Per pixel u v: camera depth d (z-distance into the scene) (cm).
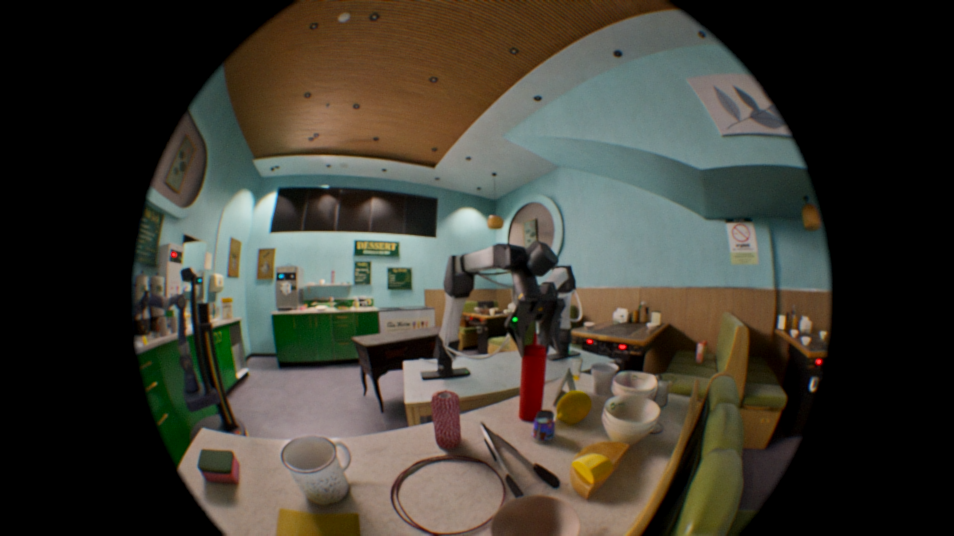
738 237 113.5
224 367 109.5
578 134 163.8
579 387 59.2
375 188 364.0
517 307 42.7
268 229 251.3
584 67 115.7
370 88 146.9
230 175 118.0
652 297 222.9
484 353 375.4
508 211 477.1
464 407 65.2
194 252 77.5
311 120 162.0
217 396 47.2
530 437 37.7
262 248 246.3
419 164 349.7
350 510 15.7
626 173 195.7
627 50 70.0
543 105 191.7
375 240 370.6
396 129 238.8
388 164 321.8
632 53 70.9
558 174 349.2
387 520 16.0
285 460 14.7
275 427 103.9
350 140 237.0
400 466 28.0
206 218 91.1
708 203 116.1
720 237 136.4
